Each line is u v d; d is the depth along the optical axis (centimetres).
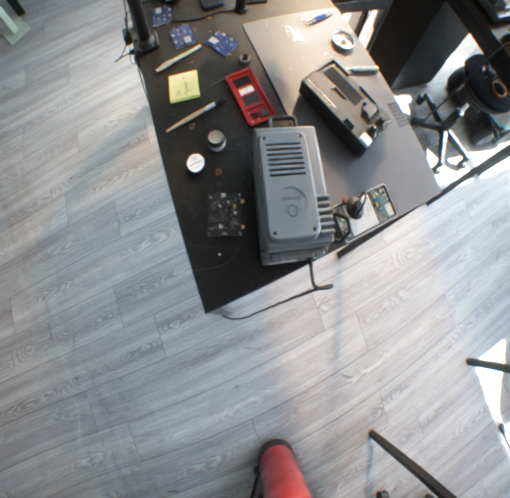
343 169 57.5
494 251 137.3
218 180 55.7
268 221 41.2
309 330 122.7
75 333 115.6
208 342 119.3
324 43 65.8
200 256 52.3
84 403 108.9
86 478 101.1
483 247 137.3
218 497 104.2
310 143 46.2
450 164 147.7
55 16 158.9
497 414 116.7
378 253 132.1
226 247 52.9
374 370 120.0
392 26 126.7
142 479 103.5
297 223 41.3
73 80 146.2
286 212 41.7
